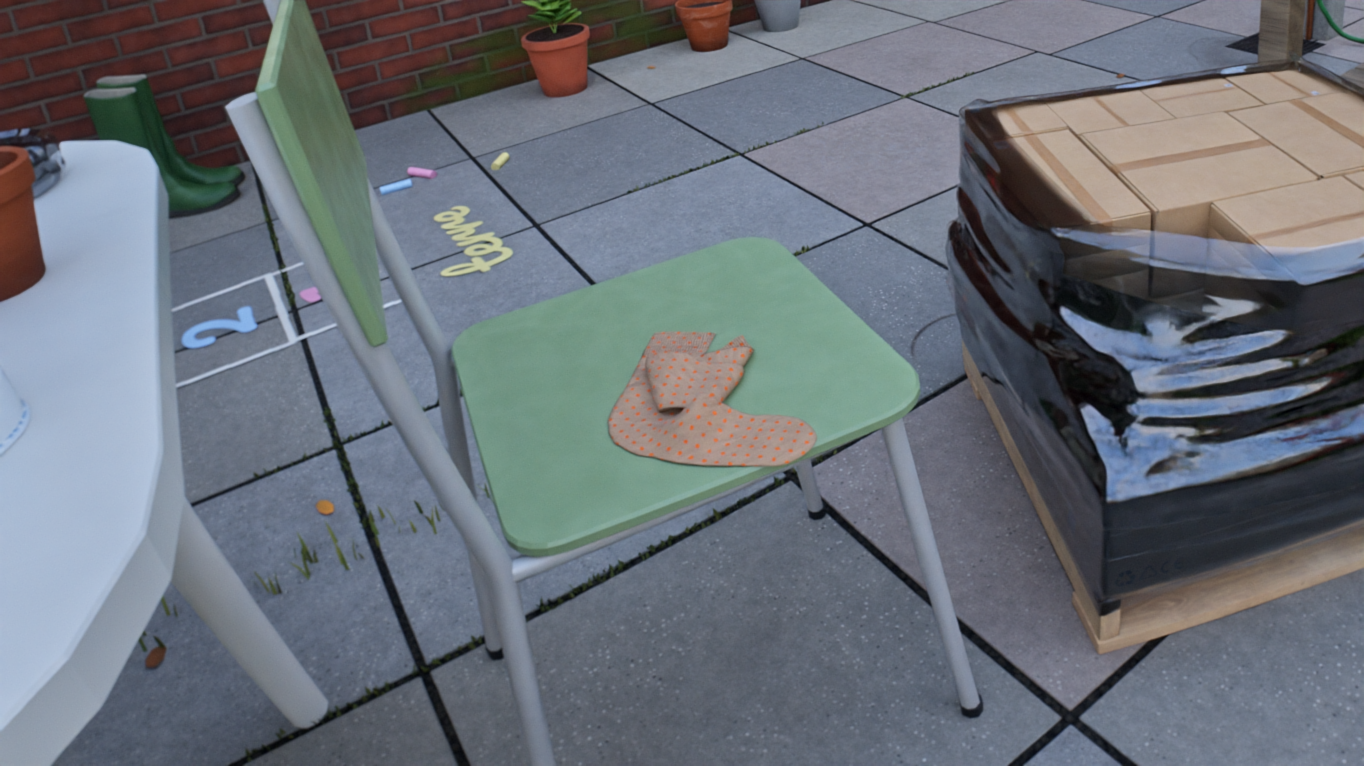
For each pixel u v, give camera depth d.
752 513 1.292
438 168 2.486
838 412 0.799
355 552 1.206
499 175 2.417
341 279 0.533
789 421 0.786
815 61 3.164
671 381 0.818
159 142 2.287
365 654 1.046
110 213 0.611
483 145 2.621
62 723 0.265
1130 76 2.881
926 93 2.830
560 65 2.919
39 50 2.160
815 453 0.765
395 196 2.319
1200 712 0.961
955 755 0.934
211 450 1.397
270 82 0.487
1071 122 1.362
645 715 0.985
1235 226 1.064
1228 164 1.203
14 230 0.494
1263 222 1.065
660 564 1.203
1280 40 1.685
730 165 2.413
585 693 1.011
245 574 1.155
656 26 3.413
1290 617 1.069
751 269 1.030
